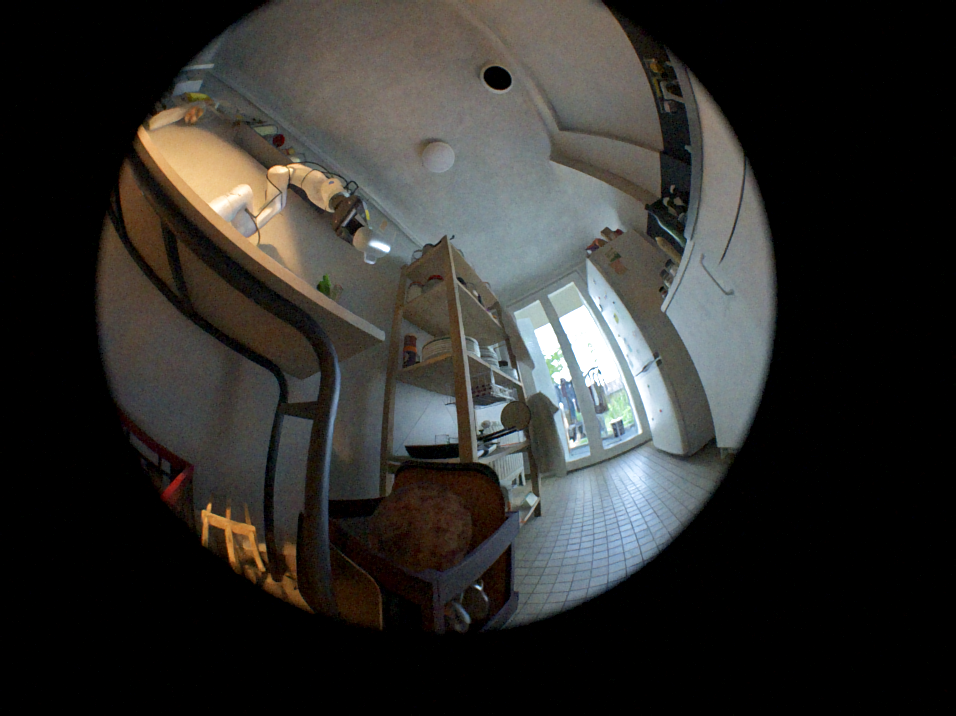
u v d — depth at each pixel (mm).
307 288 219
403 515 204
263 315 244
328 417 180
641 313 715
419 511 212
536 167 1438
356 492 405
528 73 690
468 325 1194
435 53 669
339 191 468
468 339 756
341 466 440
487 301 1580
